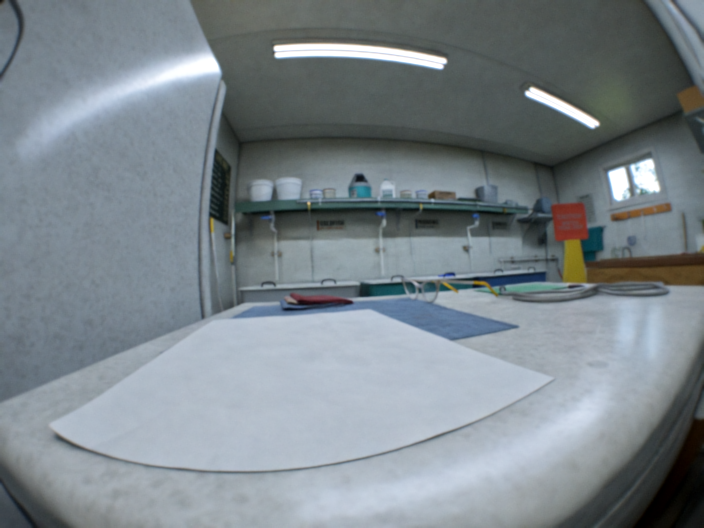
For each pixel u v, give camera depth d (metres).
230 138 2.143
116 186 0.212
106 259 0.203
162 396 0.087
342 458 0.062
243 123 2.092
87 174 0.158
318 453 0.064
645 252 1.673
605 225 2.261
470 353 0.146
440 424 0.075
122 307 0.228
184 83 0.323
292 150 2.535
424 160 2.749
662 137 1.127
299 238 2.529
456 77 1.566
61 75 0.073
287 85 1.647
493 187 2.544
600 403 0.058
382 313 0.321
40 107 0.066
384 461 0.060
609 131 1.732
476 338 0.178
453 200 2.442
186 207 0.413
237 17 0.879
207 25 0.866
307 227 2.543
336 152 2.604
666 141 1.091
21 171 0.067
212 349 0.167
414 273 2.693
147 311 0.283
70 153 0.125
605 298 0.242
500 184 2.902
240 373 0.128
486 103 1.866
